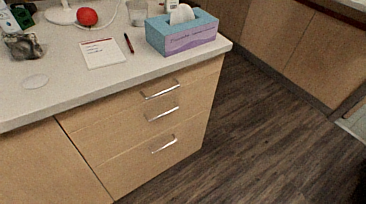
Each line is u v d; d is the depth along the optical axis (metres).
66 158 0.620
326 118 1.778
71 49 0.588
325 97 1.727
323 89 1.714
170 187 1.236
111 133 0.671
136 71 0.551
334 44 1.513
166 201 1.179
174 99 0.763
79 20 0.636
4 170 0.514
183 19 0.633
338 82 1.595
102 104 0.563
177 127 0.930
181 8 0.612
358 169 1.459
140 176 1.044
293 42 1.766
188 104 0.852
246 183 1.302
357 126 1.750
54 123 0.509
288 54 1.850
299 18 1.645
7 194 0.574
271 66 2.058
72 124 0.546
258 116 1.710
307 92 1.854
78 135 0.586
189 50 0.648
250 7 1.983
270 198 1.252
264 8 1.864
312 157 1.487
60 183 0.684
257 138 1.554
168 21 0.618
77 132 0.576
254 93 1.905
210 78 0.820
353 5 1.200
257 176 1.342
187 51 0.643
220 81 1.973
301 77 1.835
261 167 1.390
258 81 2.035
